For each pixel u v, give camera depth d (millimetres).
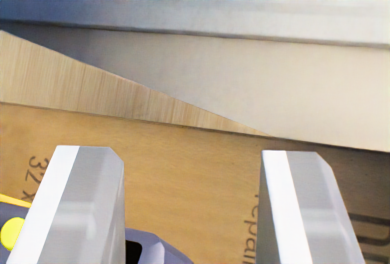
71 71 509
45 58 490
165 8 845
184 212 385
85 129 420
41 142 432
